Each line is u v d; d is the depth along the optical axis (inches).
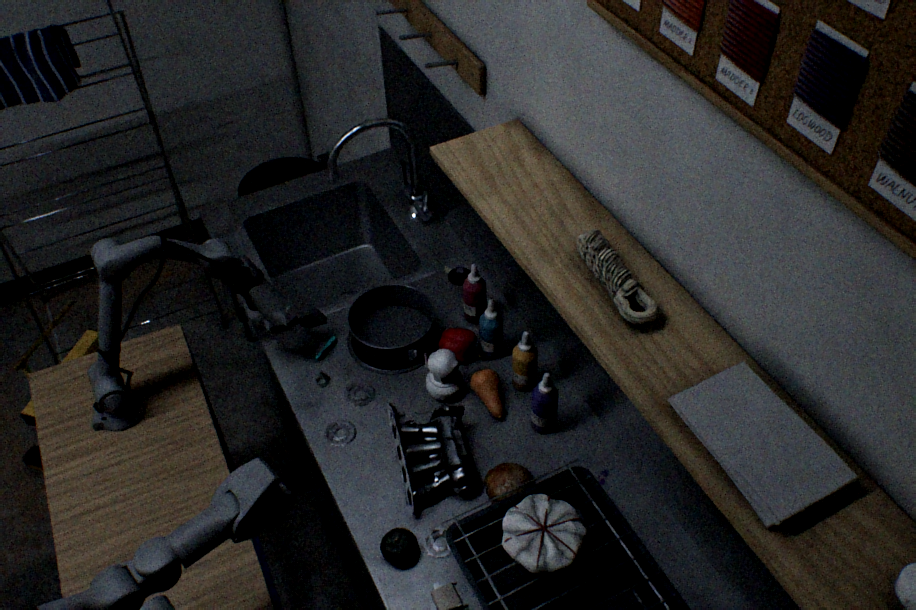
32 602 105.34
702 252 54.05
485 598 61.63
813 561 44.14
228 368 128.80
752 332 52.32
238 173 143.77
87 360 86.15
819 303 46.10
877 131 38.06
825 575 43.62
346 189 100.83
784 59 41.46
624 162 58.55
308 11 117.41
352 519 71.09
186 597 69.09
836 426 48.43
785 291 48.23
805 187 43.99
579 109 61.46
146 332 134.27
